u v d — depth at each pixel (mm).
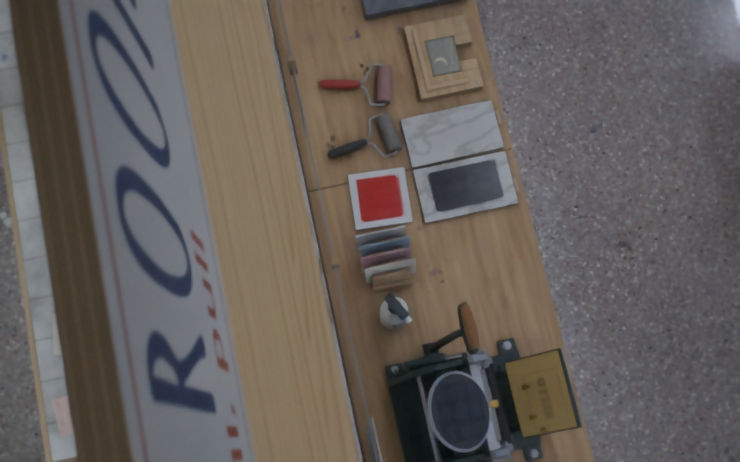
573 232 3245
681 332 3175
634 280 3211
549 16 3410
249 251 986
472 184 2480
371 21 2587
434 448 2155
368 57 2566
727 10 3417
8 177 2347
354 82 2524
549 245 3235
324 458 943
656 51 3384
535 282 2439
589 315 3186
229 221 993
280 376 959
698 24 3406
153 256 421
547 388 2239
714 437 3103
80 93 346
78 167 330
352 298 2428
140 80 489
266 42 1034
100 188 346
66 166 330
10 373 3139
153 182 462
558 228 3248
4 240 3233
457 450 1979
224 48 1033
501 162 2493
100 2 424
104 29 420
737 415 3118
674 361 3154
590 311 3188
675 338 3170
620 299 3197
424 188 2477
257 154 1008
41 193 328
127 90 445
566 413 2208
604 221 3253
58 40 340
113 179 372
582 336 3171
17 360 3148
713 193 3275
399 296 2430
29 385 3131
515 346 2393
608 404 3124
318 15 2591
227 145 1010
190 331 478
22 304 3187
